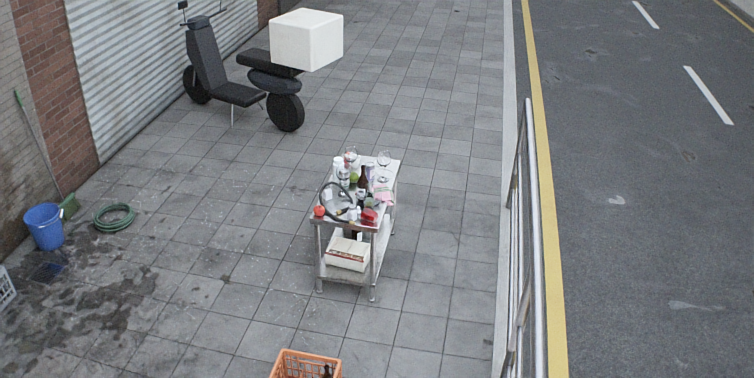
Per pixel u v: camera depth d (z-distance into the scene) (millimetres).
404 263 4003
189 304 3597
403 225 4371
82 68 4480
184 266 3905
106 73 4825
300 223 4362
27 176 4025
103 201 4537
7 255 3888
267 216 4426
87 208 4447
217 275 3842
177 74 6108
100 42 4650
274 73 5264
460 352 3331
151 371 3123
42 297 3563
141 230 4228
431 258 4053
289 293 3722
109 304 3554
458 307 3648
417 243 4192
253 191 4712
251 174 4932
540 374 2031
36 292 3599
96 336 3314
